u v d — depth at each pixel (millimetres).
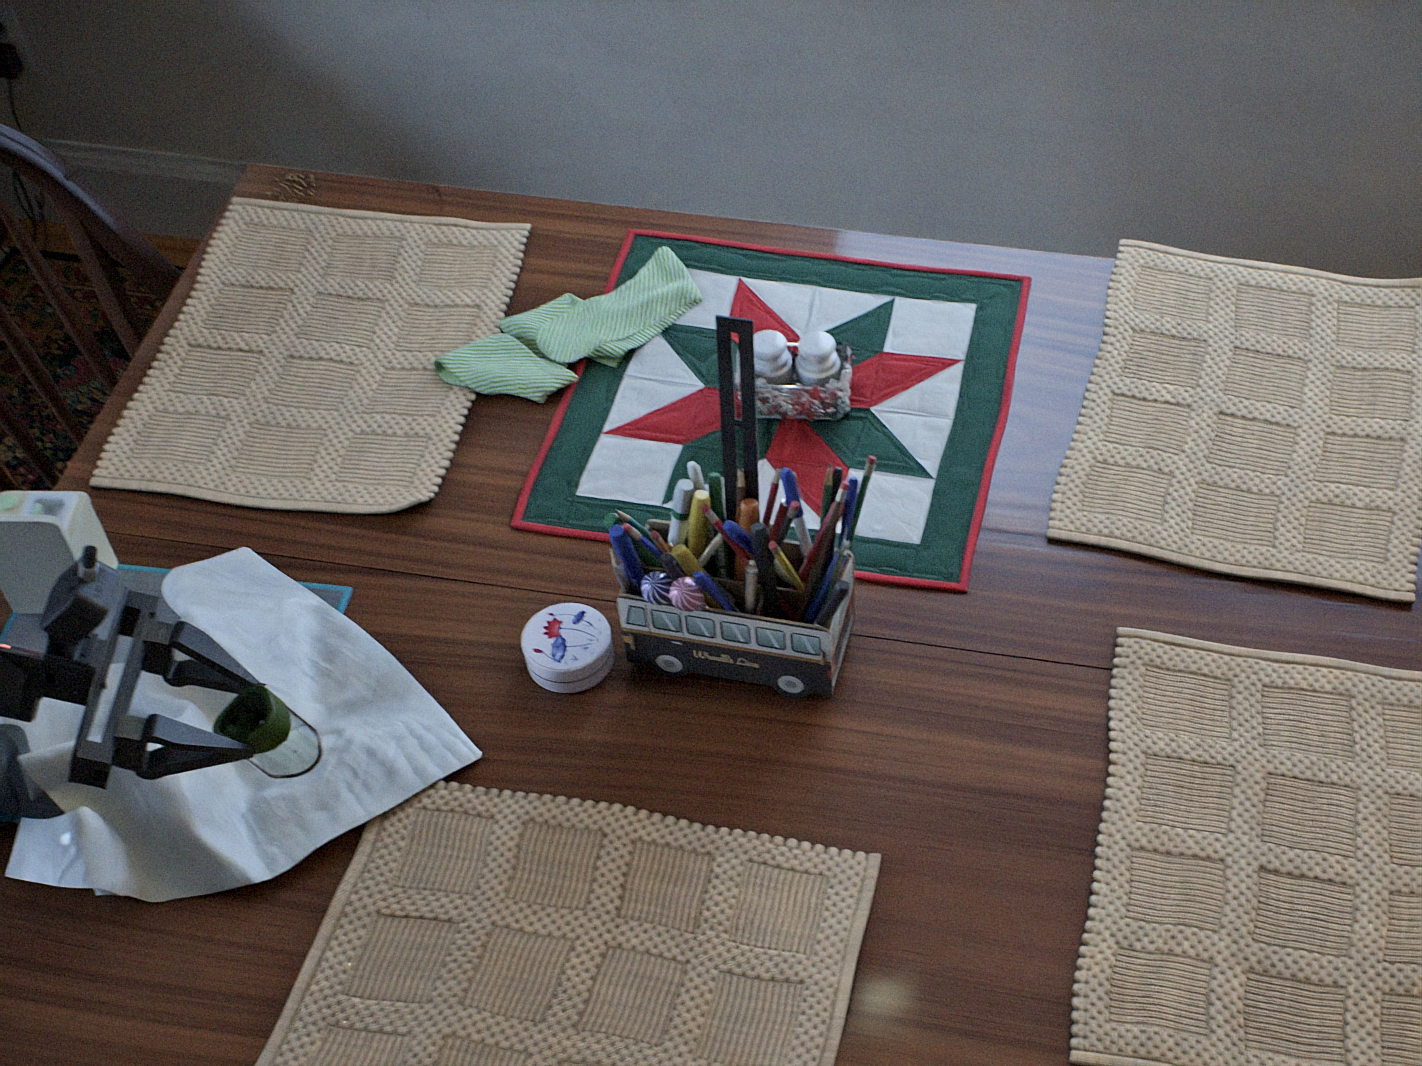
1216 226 2920
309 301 2129
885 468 1960
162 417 2026
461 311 2115
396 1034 1584
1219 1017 1574
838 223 3051
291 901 1667
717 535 1725
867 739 1758
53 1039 1592
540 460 1976
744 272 2148
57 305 2260
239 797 1722
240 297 2137
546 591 1874
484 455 1988
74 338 2294
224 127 3144
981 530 1910
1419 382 2011
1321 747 1737
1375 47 2645
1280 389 2016
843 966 1609
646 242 2182
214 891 1667
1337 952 1610
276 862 1678
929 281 2132
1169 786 1715
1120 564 1879
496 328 2096
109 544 1882
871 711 1777
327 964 1620
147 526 1937
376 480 1964
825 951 1618
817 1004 1587
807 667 1749
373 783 1720
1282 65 2692
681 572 1680
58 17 3038
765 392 1970
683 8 2803
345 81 3024
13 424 2213
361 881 1668
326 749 1749
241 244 2192
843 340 2077
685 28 2828
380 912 1652
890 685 1795
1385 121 2730
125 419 2021
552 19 2861
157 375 2060
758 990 1600
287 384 2053
